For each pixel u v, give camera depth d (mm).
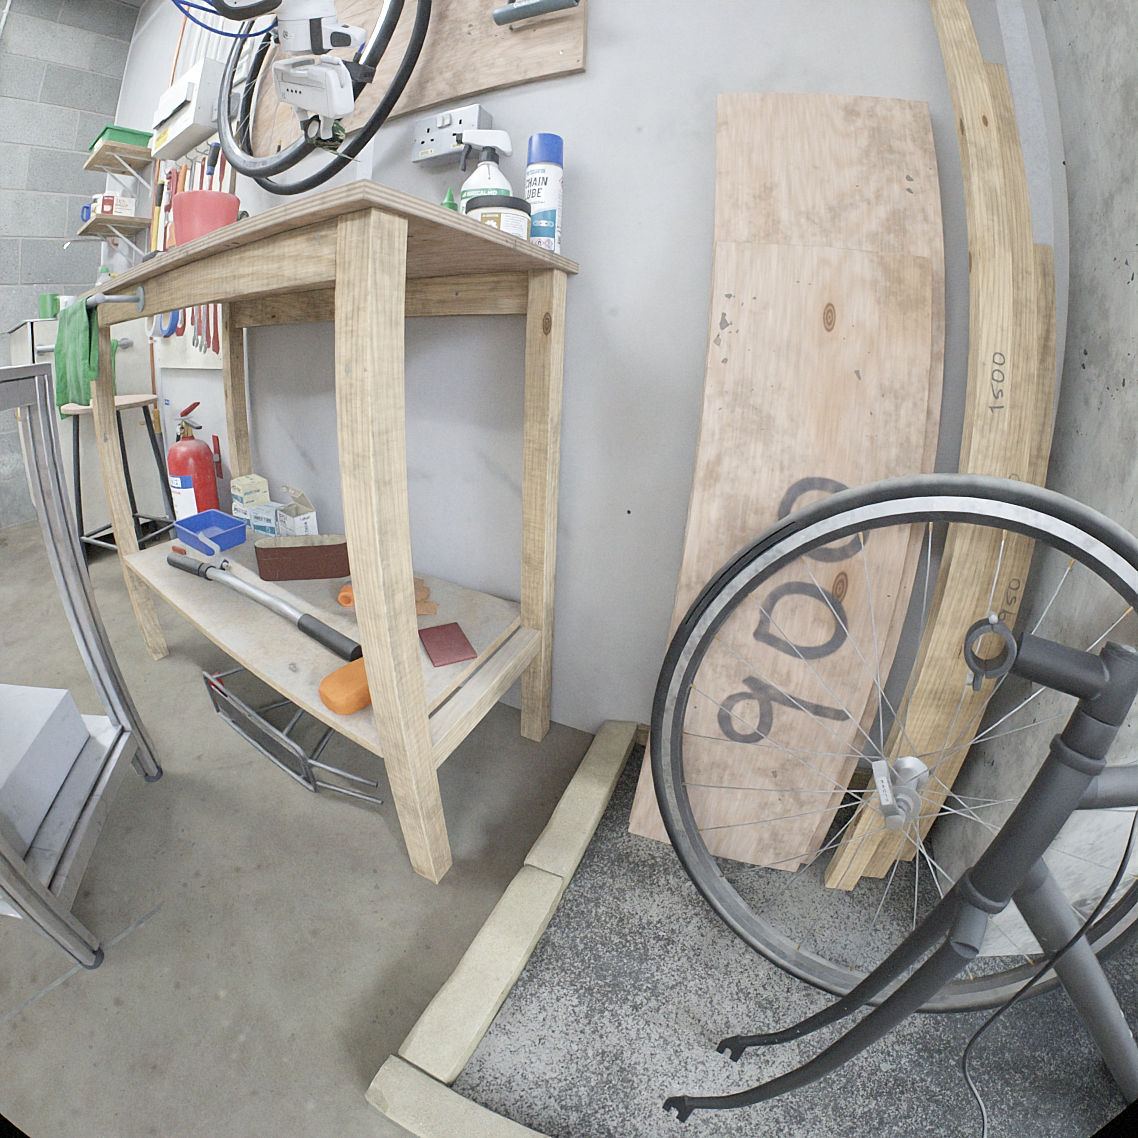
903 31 443
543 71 663
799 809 519
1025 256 401
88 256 1589
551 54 651
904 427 481
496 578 901
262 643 646
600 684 850
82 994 190
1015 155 389
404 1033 301
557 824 602
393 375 401
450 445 887
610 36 621
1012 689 456
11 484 1373
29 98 1065
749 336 554
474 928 465
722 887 459
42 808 327
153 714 730
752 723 552
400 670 446
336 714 528
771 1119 179
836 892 465
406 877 533
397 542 430
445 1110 194
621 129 651
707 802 573
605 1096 233
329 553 870
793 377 534
